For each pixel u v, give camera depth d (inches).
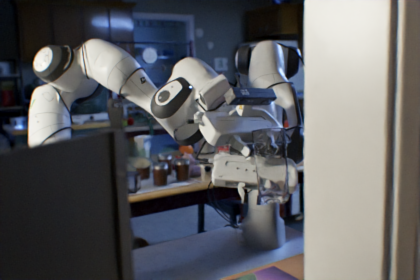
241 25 279.47
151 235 138.48
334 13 20.41
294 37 273.74
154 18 249.94
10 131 139.92
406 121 18.57
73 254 15.12
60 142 14.39
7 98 204.37
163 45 400.88
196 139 43.46
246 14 280.52
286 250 61.37
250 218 62.62
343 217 21.21
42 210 13.81
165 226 146.31
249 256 59.75
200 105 38.98
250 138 37.92
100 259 16.41
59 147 14.36
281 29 248.15
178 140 43.62
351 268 21.12
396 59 18.30
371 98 19.16
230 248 62.67
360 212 20.31
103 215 16.48
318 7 21.19
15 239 12.92
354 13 19.46
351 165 20.48
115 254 17.21
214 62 268.26
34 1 204.13
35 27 205.21
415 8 18.07
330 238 22.08
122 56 45.10
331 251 22.11
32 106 48.77
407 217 19.34
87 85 49.93
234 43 278.22
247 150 35.18
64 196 14.64
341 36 20.20
